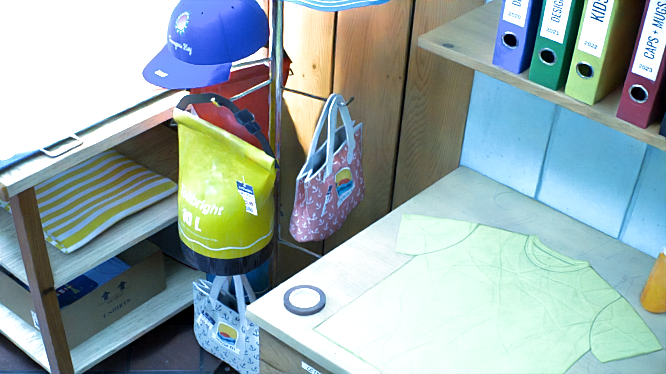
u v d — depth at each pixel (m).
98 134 2.181
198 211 2.046
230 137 1.983
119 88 2.294
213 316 2.410
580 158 1.986
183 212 2.077
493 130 2.104
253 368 2.394
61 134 2.140
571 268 1.937
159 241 2.971
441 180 2.161
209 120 2.173
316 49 2.337
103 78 2.329
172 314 2.750
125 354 2.812
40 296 2.297
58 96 2.257
